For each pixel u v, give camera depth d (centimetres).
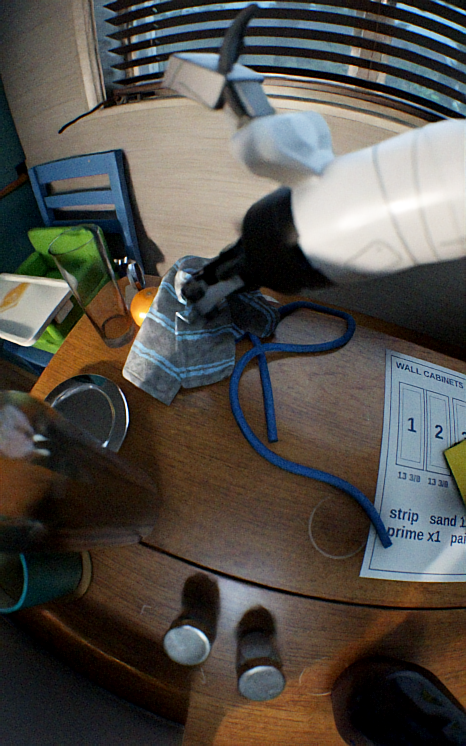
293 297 81.6
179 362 31.6
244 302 34.5
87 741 5.0
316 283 15.8
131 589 21.1
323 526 25.0
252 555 23.5
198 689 15.4
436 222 8.9
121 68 37.2
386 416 31.1
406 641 17.2
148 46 32.3
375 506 25.7
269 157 9.9
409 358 35.7
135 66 37.4
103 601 20.0
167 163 56.8
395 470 27.6
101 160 55.1
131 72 40.9
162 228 75.8
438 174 7.6
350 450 29.2
